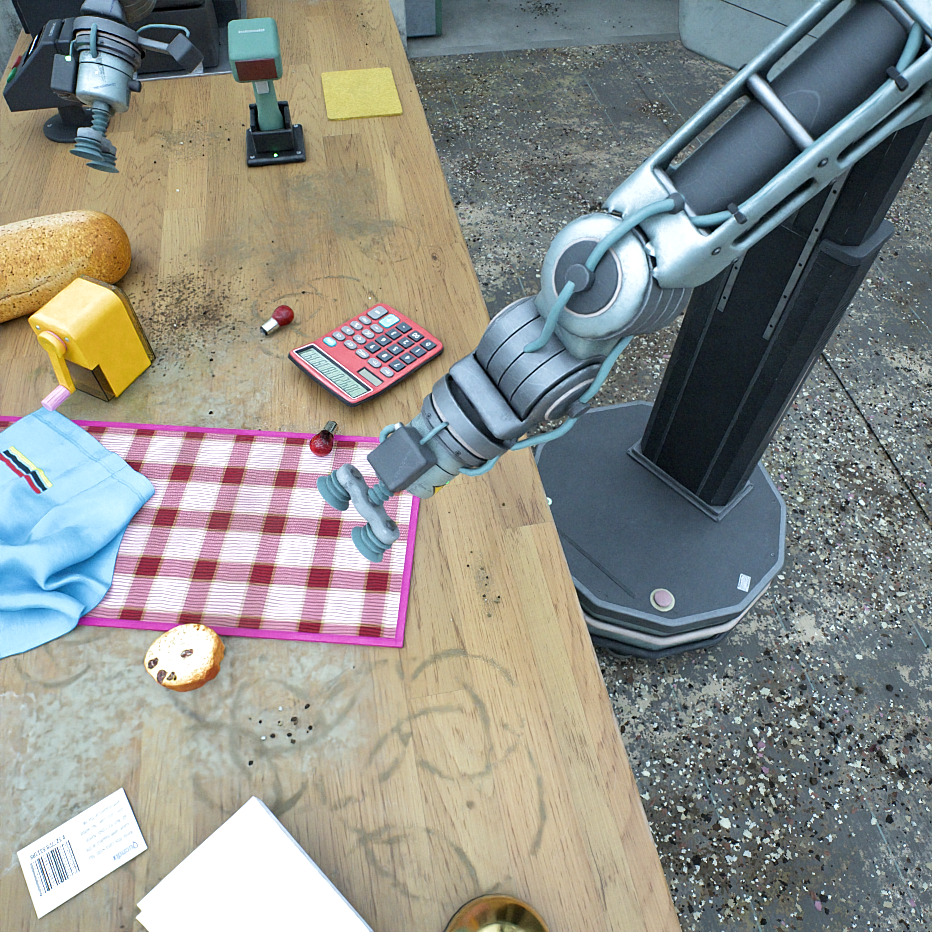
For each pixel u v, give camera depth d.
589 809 0.573
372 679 0.632
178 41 0.714
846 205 0.942
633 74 3.161
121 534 0.705
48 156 1.107
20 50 1.318
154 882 0.535
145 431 0.783
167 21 1.198
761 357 1.182
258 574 0.685
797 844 1.367
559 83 3.102
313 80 1.259
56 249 0.853
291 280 0.941
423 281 0.945
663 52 3.303
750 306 1.142
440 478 0.509
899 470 1.897
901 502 1.843
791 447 1.941
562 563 0.704
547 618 0.669
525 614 0.671
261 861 0.502
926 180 2.730
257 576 0.683
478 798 0.576
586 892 0.538
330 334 0.859
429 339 0.863
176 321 0.892
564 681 0.634
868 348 2.173
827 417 2.007
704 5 0.736
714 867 1.342
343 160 1.110
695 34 0.761
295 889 0.483
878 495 1.854
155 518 0.719
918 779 1.440
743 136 0.371
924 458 1.926
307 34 1.367
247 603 0.667
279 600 0.669
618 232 0.390
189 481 0.746
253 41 0.955
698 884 1.325
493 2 3.588
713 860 1.349
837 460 1.918
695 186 0.387
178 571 0.685
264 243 0.986
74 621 0.641
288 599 0.670
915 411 2.026
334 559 0.696
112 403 0.812
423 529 0.723
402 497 0.740
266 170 1.091
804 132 0.354
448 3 3.570
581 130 2.874
